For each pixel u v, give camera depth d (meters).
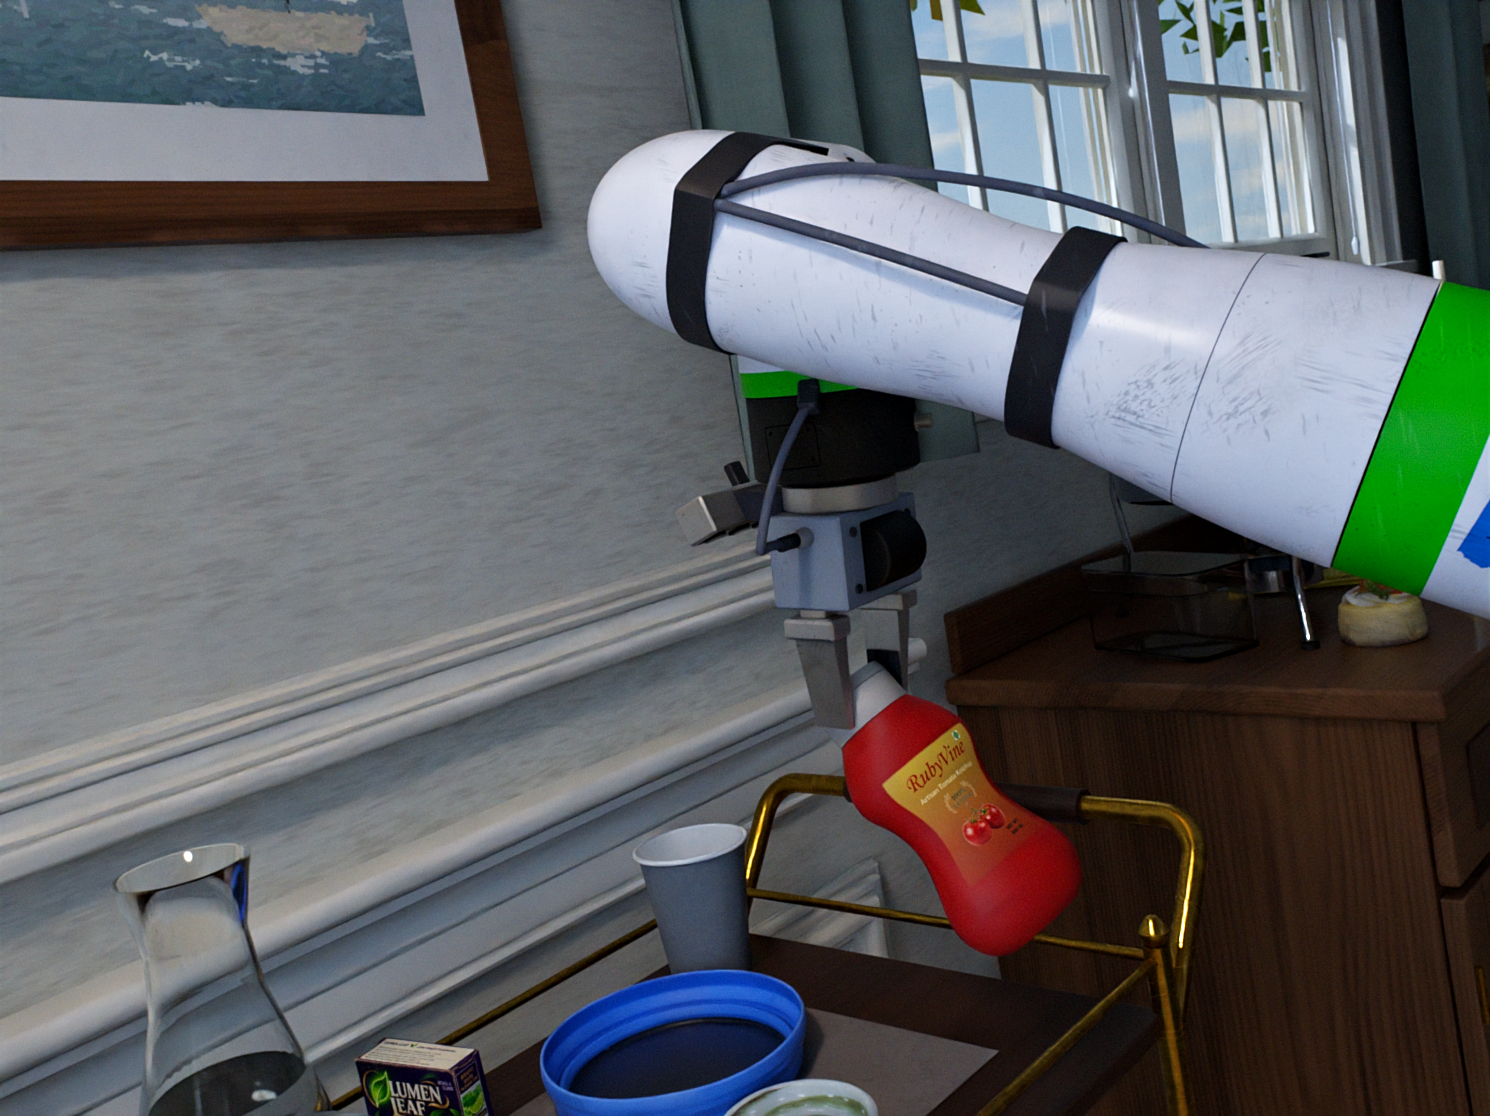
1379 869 1.305
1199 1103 1.475
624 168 0.686
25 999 0.879
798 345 0.664
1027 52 1.964
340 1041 1.017
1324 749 1.315
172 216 0.947
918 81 1.421
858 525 0.826
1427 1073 1.315
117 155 0.931
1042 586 1.697
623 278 0.694
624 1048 1.022
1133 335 0.586
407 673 1.063
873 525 0.826
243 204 0.987
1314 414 0.550
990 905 0.815
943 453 1.456
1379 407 0.540
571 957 1.189
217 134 0.982
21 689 0.884
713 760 1.284
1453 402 0.531
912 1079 0.916
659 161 0.679
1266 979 1.399
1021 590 1.662
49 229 0.889
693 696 1.311
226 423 0.989
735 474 0.914
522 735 1.163
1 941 0.870
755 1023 1.023
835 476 0.806
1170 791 1.426
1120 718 1.446
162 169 0.952
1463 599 0.563
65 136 0.908
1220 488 0.584
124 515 0.935
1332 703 1.282
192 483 0.969
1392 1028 1.327
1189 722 1.397
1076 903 1.525
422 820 1.088
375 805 1.059
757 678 1.377
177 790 0.931
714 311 0.677
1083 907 1.520
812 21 1.342
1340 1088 1.372
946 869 0.830
